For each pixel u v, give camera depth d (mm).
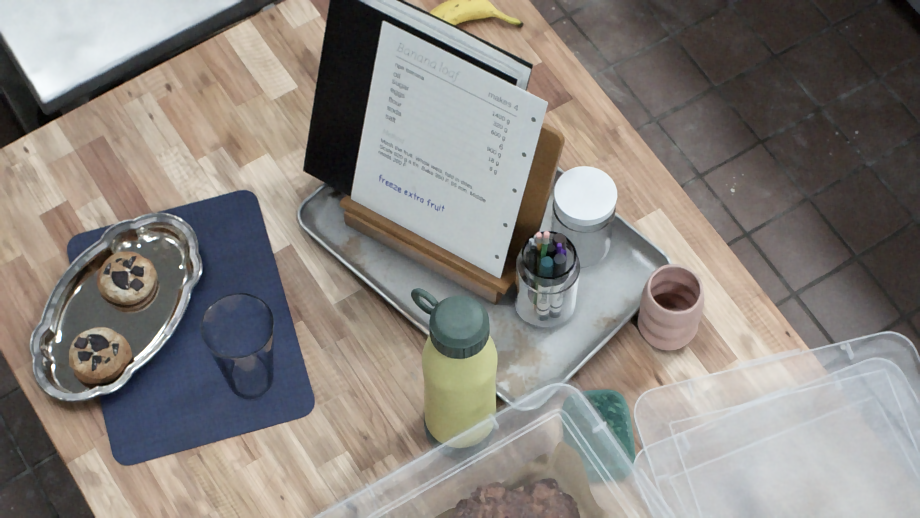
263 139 2312
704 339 2206
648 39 3502
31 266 2229
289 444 2137
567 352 2190
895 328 3252
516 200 2094
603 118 2336
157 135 2312
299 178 2288
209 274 2227
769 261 3304
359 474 2124
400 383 2173
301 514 2102
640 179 2299
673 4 3539
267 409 2153
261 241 2247
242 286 2221
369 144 2155
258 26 2386
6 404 3151
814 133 3422
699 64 3481
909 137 3424
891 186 3378
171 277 2223
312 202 2255
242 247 2243
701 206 3347
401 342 2195
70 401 2124
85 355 2147
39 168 2289
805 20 3533
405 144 2126
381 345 2193
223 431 2140
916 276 3299
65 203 2268
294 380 2170
